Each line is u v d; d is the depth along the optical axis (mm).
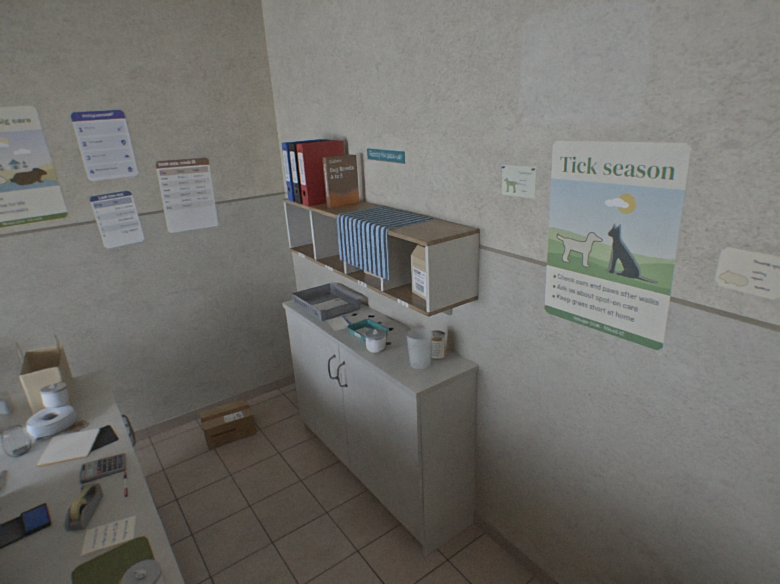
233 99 2996
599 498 1788
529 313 1839
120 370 3027
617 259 1499
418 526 2243
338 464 2918
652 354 1484
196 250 3104
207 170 3015
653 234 1391
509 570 2220
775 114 1104
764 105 1116
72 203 2655
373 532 2448
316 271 3253
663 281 1402
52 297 2715
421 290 2035
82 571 1422
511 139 1709
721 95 1178
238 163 3115
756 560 1385
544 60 1532
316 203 2525
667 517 1580
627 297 1503
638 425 1583
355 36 2282
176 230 3002
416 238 1843
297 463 2941
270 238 3375
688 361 1401
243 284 3348
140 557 1458
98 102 2604
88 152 2635
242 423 3150
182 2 2707
